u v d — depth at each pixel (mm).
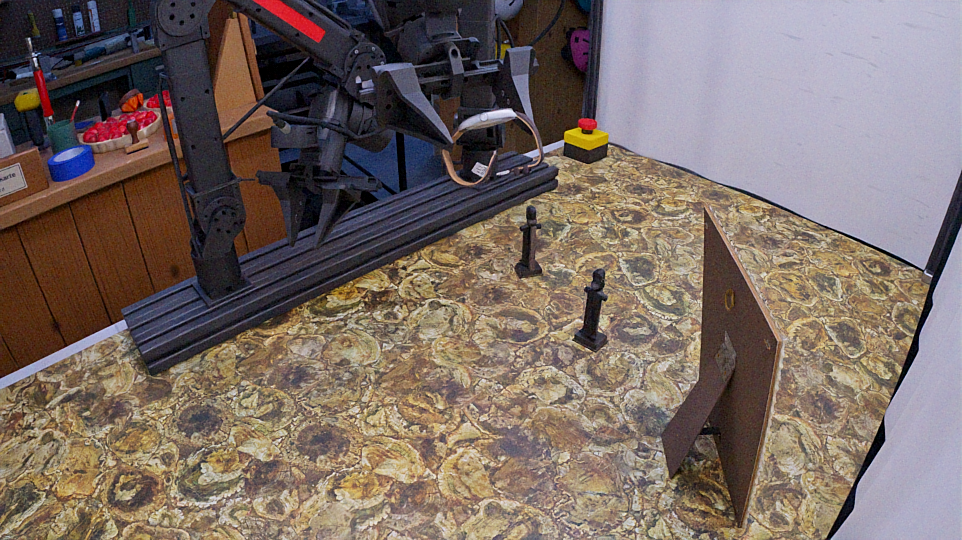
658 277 844
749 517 493
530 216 797
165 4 510
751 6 932
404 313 771
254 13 595
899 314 754
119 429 572
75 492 489
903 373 1470
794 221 1000
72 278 1171
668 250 909
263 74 2658
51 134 1117
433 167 3445
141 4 3106
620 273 853
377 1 479
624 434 594
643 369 678
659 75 1135
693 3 1020
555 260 883
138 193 1232
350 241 850
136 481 514
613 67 1222
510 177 1039
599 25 1176
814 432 577
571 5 2782
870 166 884
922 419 314
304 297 783
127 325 684
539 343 721
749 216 1012
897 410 546
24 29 2635
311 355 698
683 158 1188
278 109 2138
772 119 1004
